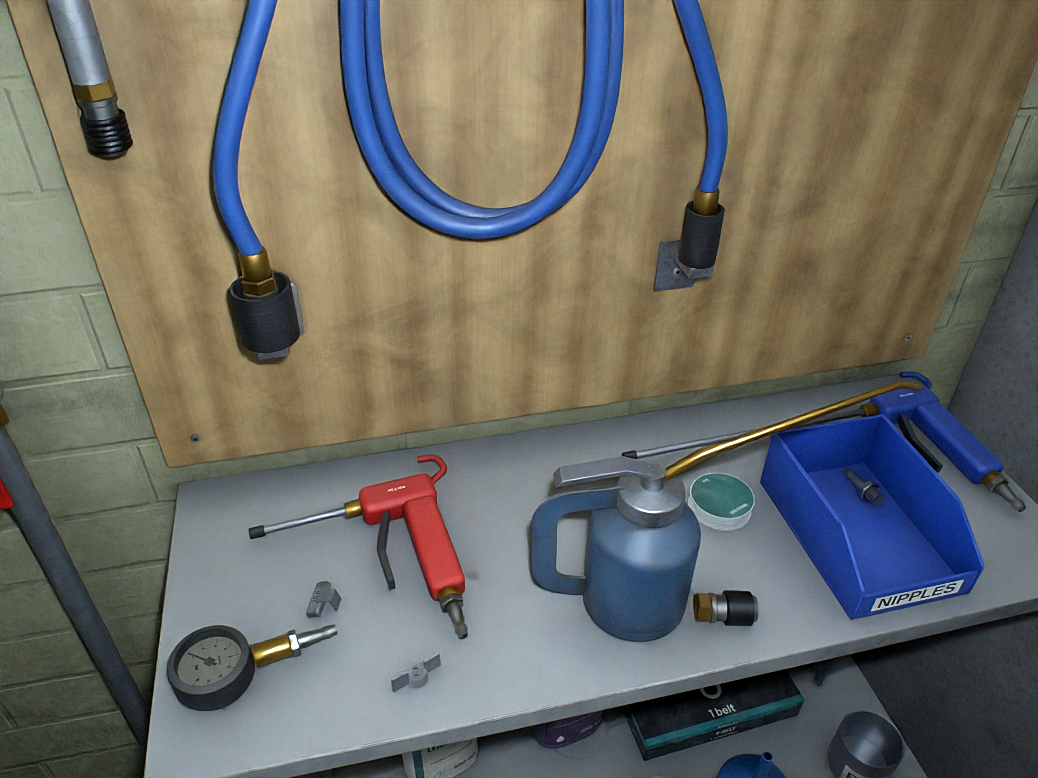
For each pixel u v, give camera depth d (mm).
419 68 531
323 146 548
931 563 641
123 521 727
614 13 476
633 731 932
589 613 600
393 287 627
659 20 548
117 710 888
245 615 603
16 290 575
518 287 653
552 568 582
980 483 713
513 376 708
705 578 634
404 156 537
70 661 823
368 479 717
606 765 910
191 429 663
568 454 744
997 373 820
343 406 685
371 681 561
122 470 692
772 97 602
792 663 589
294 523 657
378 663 573
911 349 805
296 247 588
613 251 653
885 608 604
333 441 706
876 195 679
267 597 616
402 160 537
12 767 908
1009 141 697
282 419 679
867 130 638
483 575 635
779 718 947
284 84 518
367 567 640
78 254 569
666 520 530
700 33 516
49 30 468
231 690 533
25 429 645
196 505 691
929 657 987
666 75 573
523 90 556
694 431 771
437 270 626
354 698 551
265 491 705
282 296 517
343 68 488
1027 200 742
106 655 756
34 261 565
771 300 723
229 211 481
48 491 687
